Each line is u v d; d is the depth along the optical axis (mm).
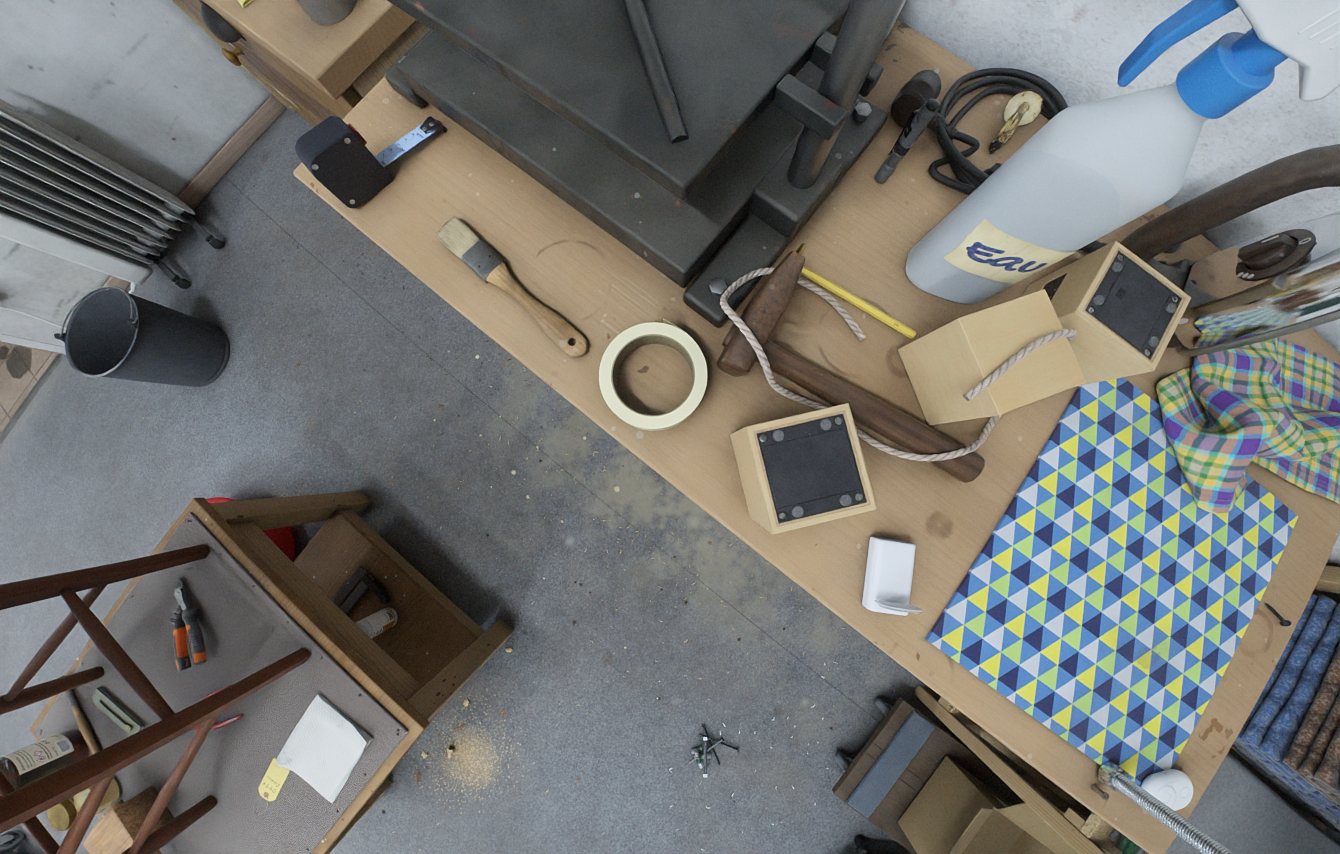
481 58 257
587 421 1212
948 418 320
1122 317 277
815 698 1110
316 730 677
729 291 324
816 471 267
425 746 1103
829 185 334
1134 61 166
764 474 267
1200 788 309
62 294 1150
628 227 323
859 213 376
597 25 248
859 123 363
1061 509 337
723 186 326
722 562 1159
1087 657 322
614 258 373
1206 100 160
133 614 711
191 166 1246
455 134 391
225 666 699
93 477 1206
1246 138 308
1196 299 318
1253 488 336
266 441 1215
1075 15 325
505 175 384
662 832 1070
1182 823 248
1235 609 324
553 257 374
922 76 355
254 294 1275
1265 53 140
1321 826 580
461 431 1212
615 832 1071
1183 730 312
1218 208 261
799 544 340
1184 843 534
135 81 1018
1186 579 328
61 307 1165
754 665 1123
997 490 343
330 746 677
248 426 1221
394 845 1068
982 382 267
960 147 383
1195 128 175
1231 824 533
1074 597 328
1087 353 299
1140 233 317
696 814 1075
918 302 365
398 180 386
